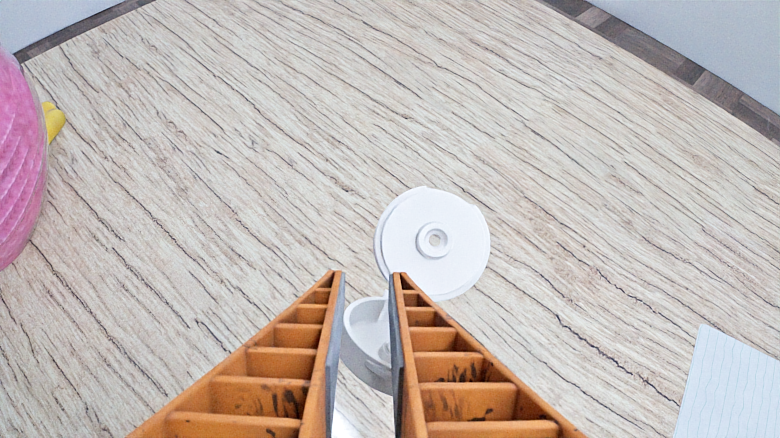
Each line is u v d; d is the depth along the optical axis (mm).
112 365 317
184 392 92
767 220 455
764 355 367
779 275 417
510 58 555
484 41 569
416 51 544
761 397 345
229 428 85
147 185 406
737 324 383
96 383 309
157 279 358
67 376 308
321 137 455
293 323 138
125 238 375
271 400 99
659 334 372
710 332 376
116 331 331
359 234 399
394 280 165
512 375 105
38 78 470
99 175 407
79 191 395
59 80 471
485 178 446
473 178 445
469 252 187
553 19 616
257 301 357
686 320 381
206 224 390
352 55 529
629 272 403
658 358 360
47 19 502
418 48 548
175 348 330
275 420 86
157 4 559
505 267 394
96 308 339
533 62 556
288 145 446
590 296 386
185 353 329
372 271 381
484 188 439
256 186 416
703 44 585
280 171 428
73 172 406
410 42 553
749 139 525
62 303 338
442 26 578
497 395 100
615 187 457
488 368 112
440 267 186
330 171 433
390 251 185
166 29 531
